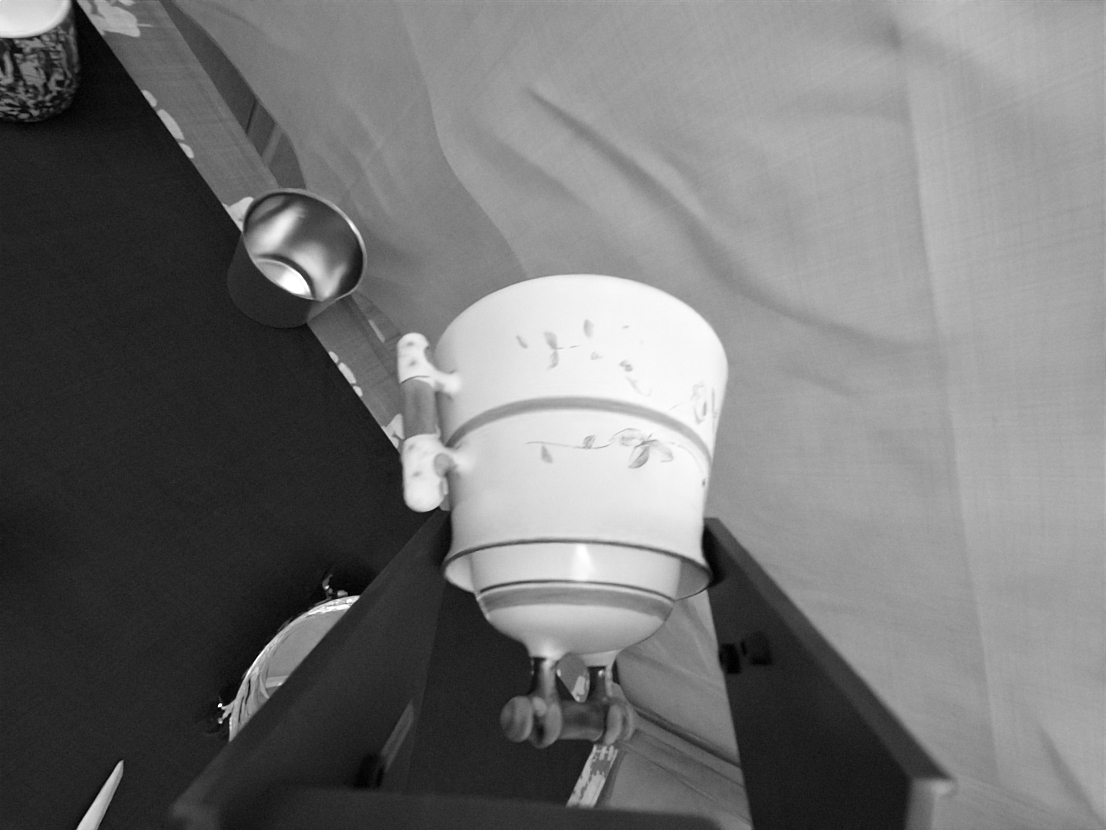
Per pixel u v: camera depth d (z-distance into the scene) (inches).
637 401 3.88
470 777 17.97
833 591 12.28
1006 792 11.47
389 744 3.10
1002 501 7.50
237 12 12.46
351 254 12.56
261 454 13.63
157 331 12.10
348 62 11.44
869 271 6.69
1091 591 7.98
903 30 5.51
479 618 18.93
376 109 11.29
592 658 4.04
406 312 16.04
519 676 20.24
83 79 11.46
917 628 11.26
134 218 11.95
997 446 7.35
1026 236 5.54
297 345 14.63
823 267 7.07
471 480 4.03
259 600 13.27
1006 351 6.74
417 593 3.68
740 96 6.79
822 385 8.77
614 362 3.94
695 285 8.60
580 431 3.71
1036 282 5.77
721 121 7.14
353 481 15.55
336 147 13.15
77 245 11.13
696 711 21.93
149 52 12.52
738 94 6.79
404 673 3.41
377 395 16.52
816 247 7.06
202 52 28.05
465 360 4.47
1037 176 5.32
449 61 9.14
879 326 7.16
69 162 11.15
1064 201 5.23
